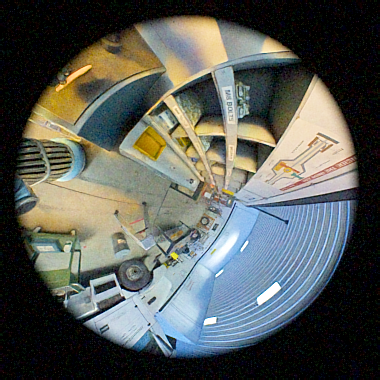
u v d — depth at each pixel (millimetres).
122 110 154
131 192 1031
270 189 608
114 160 641
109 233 712
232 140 213
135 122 574
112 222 778
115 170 701
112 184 714
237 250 4125
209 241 5886
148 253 1903
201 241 6247
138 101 204
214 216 6568
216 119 255
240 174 523
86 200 377
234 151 264
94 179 458
